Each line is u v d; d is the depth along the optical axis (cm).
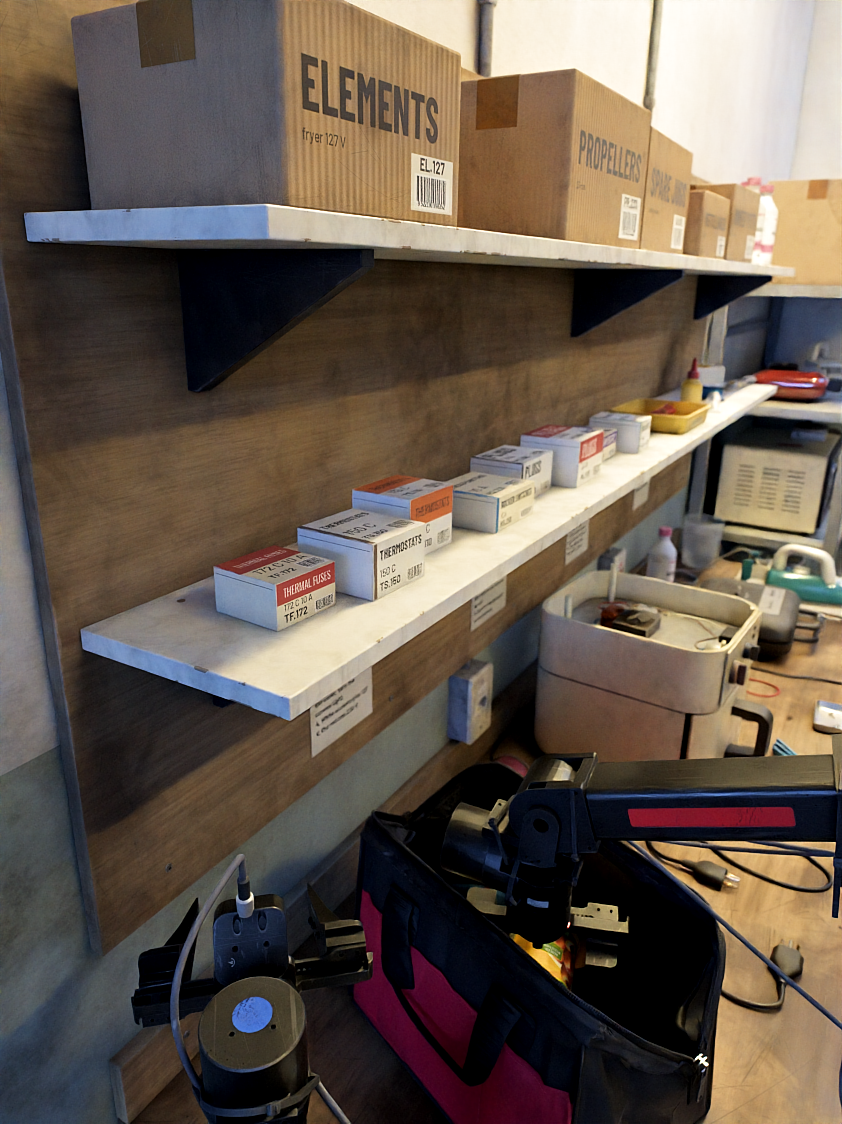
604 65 137.9
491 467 101.0
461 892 95.3
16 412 57.0
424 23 91.7
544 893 70.3
